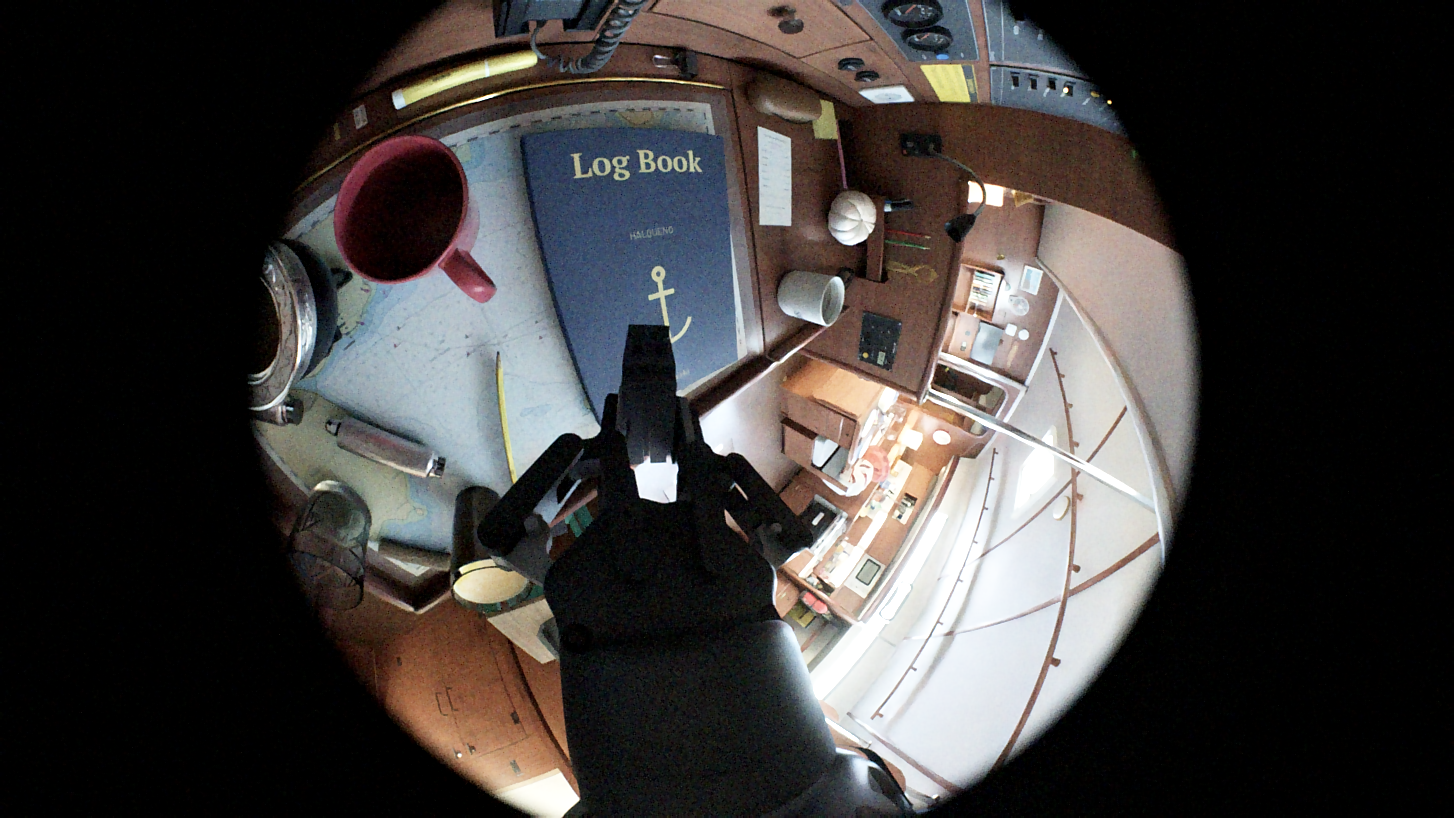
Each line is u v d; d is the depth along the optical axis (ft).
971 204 5.397
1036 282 4.879
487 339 0.637
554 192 0.560
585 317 0.775
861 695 4.017
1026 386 6.228
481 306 0.593
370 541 0.399
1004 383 7.073
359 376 0.361
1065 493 2.379
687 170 0.785
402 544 0.495
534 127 0.469
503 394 0.699
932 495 9.780
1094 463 1.846
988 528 4.992
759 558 0.310
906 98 0.901
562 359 0.833
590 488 1.009
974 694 1.386
